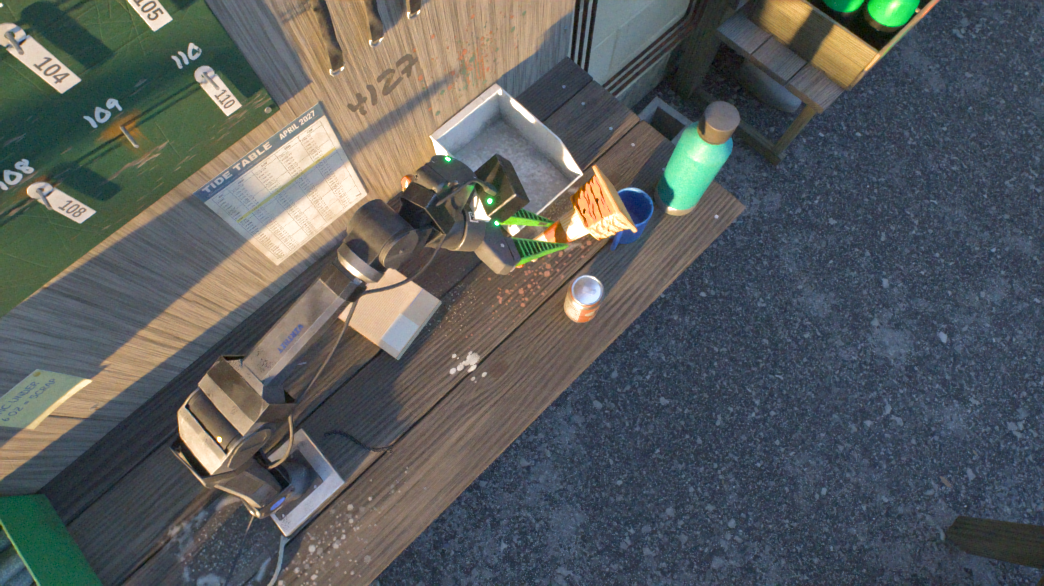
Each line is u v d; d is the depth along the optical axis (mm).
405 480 960
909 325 1956
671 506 1778
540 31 1080
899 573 1710
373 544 929
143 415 999
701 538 1747
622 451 1832
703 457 1824
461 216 657
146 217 707
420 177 581
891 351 1928
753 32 1833
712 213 1114
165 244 765
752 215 2095
